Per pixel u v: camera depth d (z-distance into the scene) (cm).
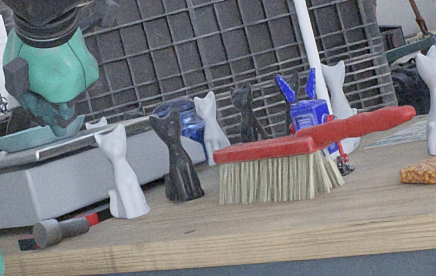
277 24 346.5
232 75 340.9
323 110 95.8
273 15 346.1
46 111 83.7
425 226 67.5
